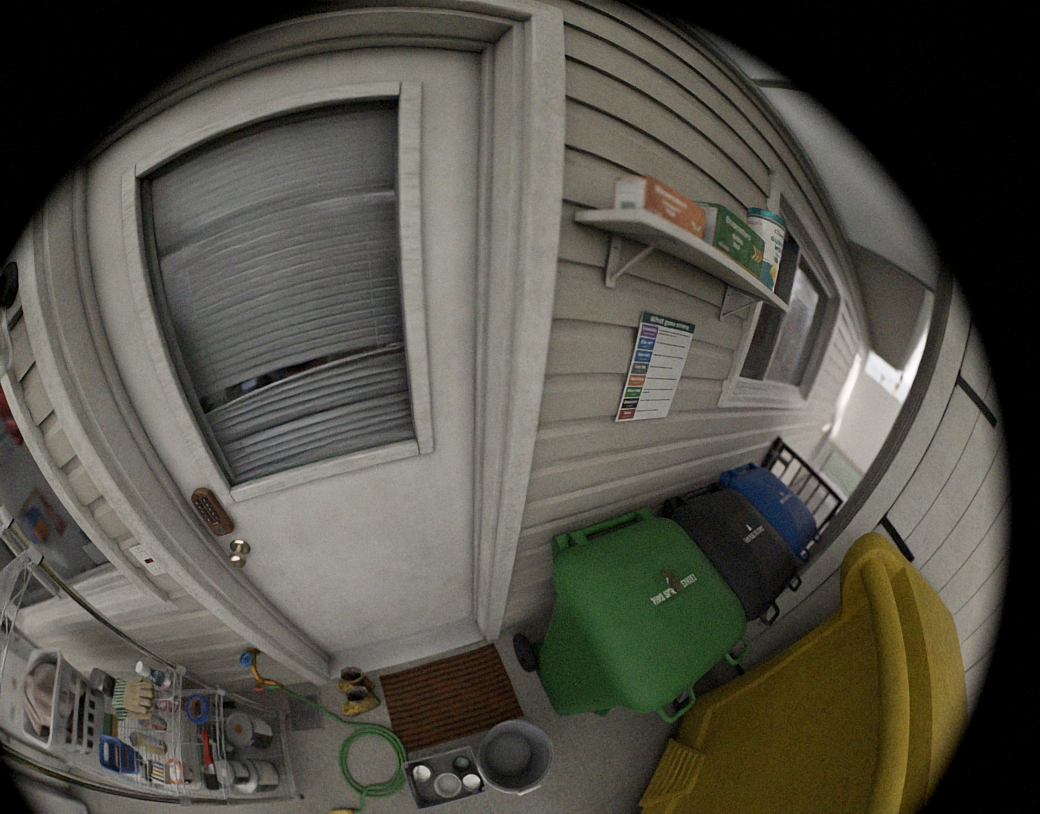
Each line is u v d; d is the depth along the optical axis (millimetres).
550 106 153
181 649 740
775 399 919
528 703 1236
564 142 209
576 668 810
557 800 900
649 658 525
